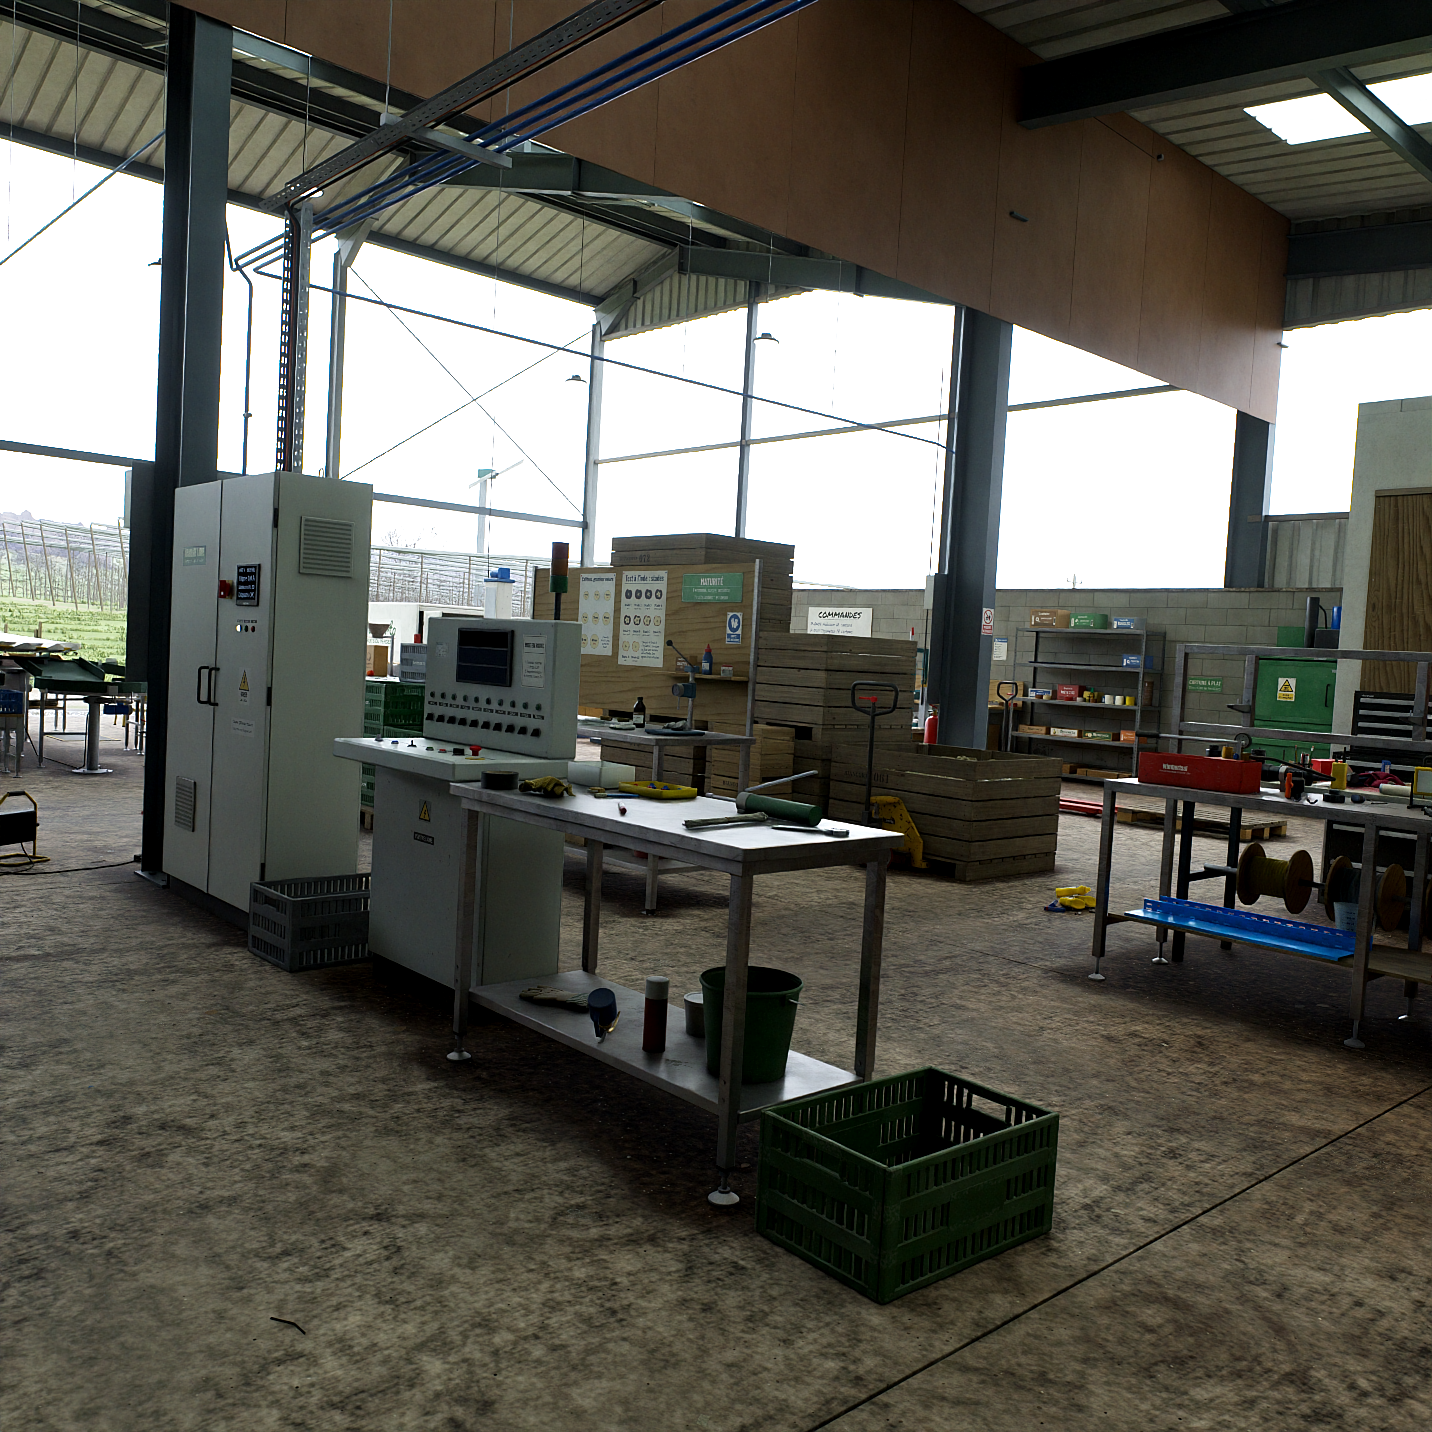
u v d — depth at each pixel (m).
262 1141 3.221
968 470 10.940
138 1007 4.283
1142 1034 4.632
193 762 5.838
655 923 6.058
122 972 4.700
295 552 5.254
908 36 9.495
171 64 6.353
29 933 5.201
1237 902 7.538
